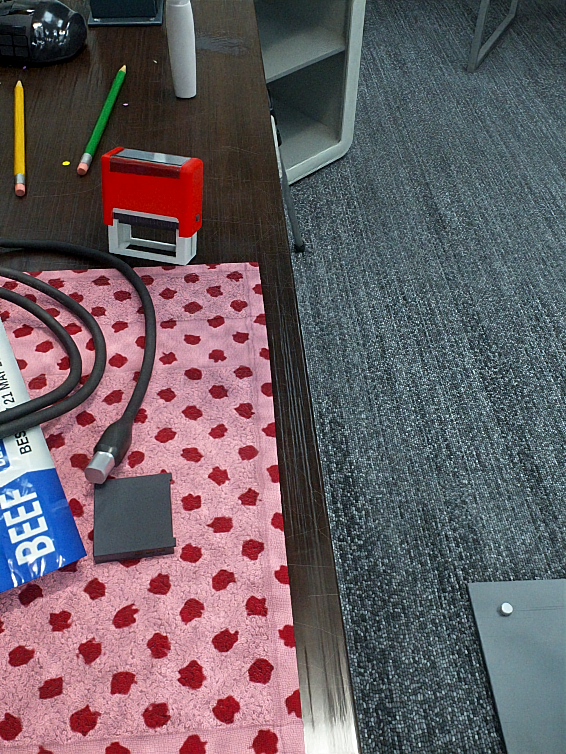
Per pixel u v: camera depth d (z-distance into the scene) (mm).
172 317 437
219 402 393
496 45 2591
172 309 441
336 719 289
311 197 1936
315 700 294
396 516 1283
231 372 408
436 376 1510
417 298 1672
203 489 355
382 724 1050
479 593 1175
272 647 304
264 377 406
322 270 1734
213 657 300
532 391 1487
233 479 359
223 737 280
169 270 466
